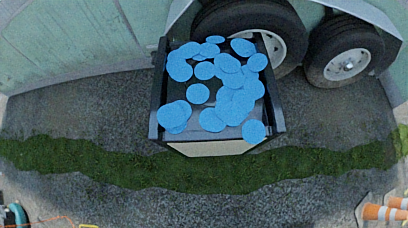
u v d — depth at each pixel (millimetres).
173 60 517
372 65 718
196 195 906
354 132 979
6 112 1219
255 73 496
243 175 940
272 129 432
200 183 934
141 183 931
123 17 745
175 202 893
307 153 960
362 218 696
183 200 897
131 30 850
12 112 1205
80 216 831
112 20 751
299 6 677
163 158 994
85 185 922
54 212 817
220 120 444
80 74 1202
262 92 466
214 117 447
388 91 1039
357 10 426
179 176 952
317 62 805
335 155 935
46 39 717
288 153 970
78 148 1016
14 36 543
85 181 933
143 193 914
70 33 751
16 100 1271
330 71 968
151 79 1201
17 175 904
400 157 828
